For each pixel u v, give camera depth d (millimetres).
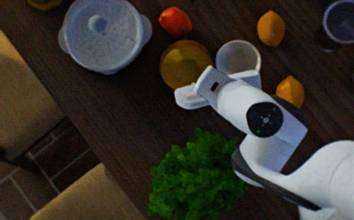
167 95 1332
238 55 1308
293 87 1247
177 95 1042
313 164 737
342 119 1300
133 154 1318
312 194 737
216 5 1354
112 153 1322
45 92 1639
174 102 1329
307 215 1214
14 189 2088
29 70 1653
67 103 1344
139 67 1345
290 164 1294
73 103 1343
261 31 1282
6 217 2076
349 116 1300
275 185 816
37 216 1603
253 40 1337
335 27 1169
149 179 1308
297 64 1323
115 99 1338
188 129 1318
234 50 1298
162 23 1309
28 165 1950
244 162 910
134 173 1312
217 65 1263
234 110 871
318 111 1306
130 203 1584
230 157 1304
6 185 2092
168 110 1327
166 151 1315
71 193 1602
